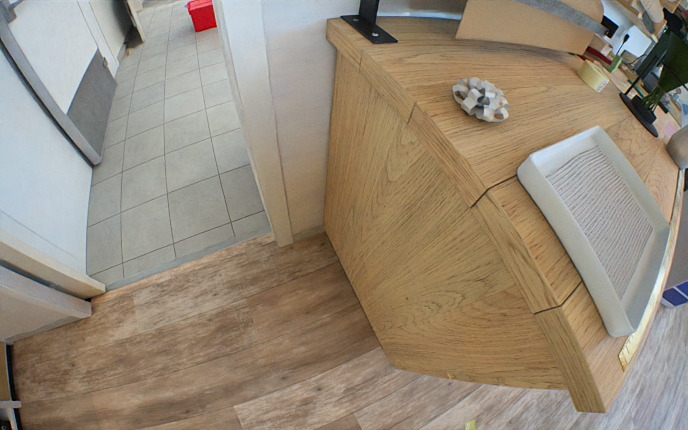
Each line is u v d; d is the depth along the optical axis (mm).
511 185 230
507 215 213
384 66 311
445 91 296
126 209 1150
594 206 219
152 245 1075
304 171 753
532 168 210
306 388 860
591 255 168
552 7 286
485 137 261
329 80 513
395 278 561
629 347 146
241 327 951
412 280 486
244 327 953
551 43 390
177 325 922
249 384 847
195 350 884
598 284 164
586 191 229
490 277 281
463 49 376
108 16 1598
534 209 218
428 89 294
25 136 662
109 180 1227
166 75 1739
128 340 855
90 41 1186
